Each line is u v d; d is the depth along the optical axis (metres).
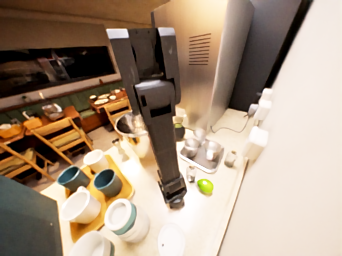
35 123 1.252
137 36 0.123
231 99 0.820
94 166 0.415
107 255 0.220
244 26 0.454
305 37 0.314
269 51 0.550
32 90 1.789
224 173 0.410
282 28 0.481
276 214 0.105
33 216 0.247
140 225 0.242
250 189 0.219
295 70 0.276
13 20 1.335
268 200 0.132
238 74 0.704
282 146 0.164
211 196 0.347
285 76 0.376
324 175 0.074
